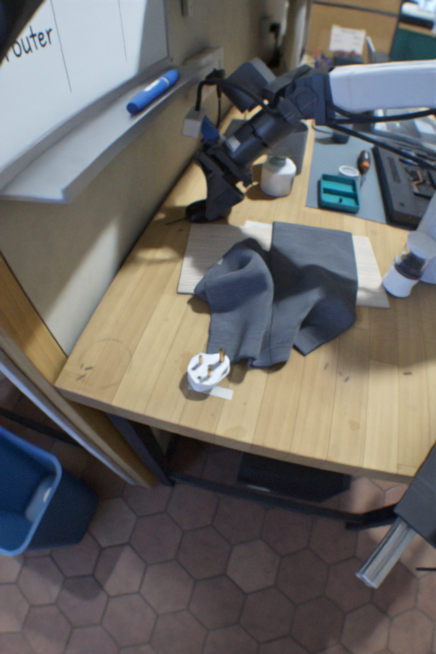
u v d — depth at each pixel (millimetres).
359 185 650
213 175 483
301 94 371
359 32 1605
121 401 385
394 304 464
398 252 531
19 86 221
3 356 355
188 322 449
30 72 225
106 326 447
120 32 317
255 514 1005
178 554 935
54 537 747
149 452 677
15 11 108
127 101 347
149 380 401
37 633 770
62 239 362
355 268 495
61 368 418
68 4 229
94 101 318
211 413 376
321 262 502
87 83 300
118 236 491
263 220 575
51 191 231
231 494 892
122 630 796
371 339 430
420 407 371
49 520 701
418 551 896
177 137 608
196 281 486
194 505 1025
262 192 628
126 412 389
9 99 217
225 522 992
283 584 875
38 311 350
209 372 371
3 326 300
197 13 517
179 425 371
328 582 869
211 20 591
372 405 376
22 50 208
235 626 807
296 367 408
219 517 1002
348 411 373
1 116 216
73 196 230
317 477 801
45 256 340
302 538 954
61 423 519
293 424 366
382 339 429
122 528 979
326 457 343
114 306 467
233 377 402
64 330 408
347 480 791
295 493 956
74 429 555
